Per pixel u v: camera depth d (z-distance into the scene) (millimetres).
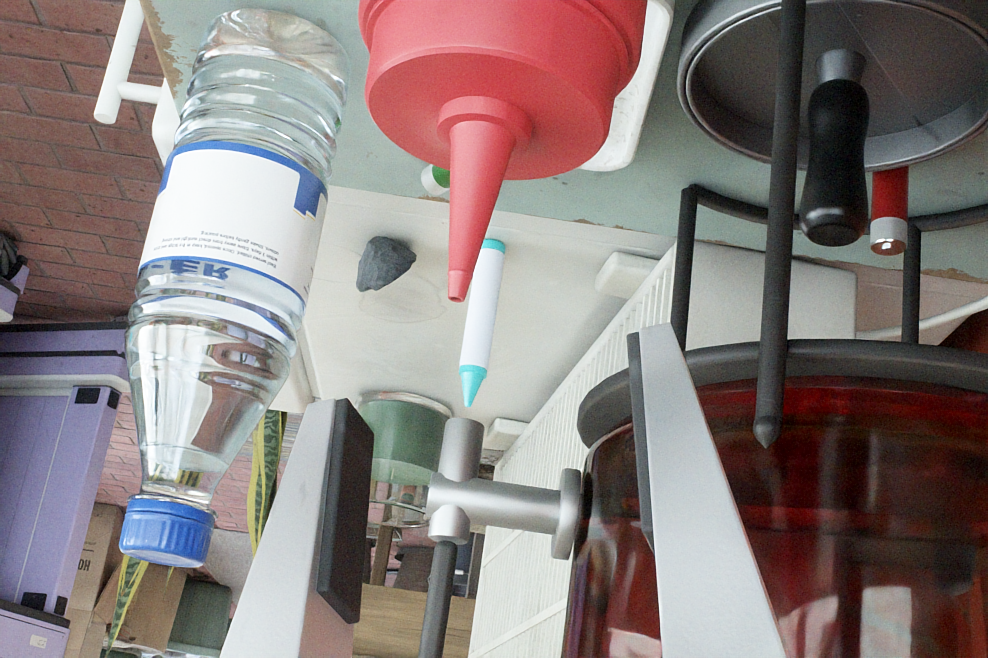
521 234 714
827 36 465
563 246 721
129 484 5374
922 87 486
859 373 380
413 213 708
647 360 173
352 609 174
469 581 4320
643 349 175
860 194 449
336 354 943
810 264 667
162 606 6965
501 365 917
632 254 719
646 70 495
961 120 492
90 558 5731
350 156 613
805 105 508
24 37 2193
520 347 879
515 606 903
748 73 493
